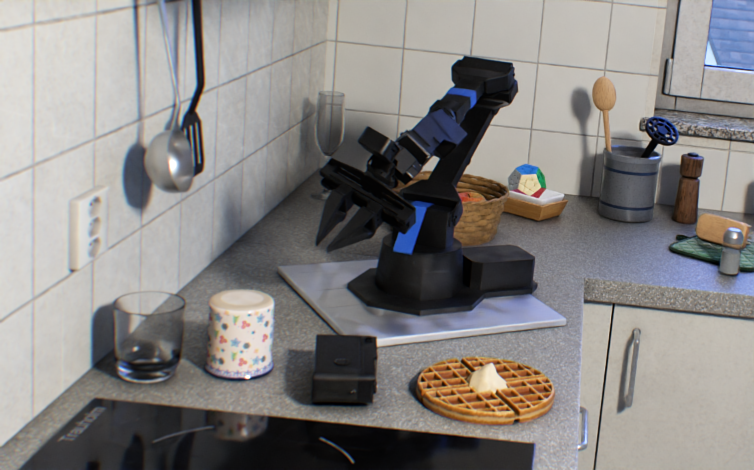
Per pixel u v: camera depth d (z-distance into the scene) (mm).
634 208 2384
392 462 1247
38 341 1260
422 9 2497
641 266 2092
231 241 1952
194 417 1301
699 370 2043
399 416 1372
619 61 2518
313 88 2434
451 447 1297
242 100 1929
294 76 2261
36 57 1186
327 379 1358
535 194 2349
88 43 1306
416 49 2516
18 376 1221
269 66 2073
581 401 2058
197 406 1340
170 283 1668
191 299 1680
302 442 1270
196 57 1543
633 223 2391
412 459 1259
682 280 2035
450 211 1741
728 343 2031
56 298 1294
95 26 1320
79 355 1373
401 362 1534
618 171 2372
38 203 1225
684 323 2024
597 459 2082
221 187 1864
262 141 2079
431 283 1723
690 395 2053
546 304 1829
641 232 2327
